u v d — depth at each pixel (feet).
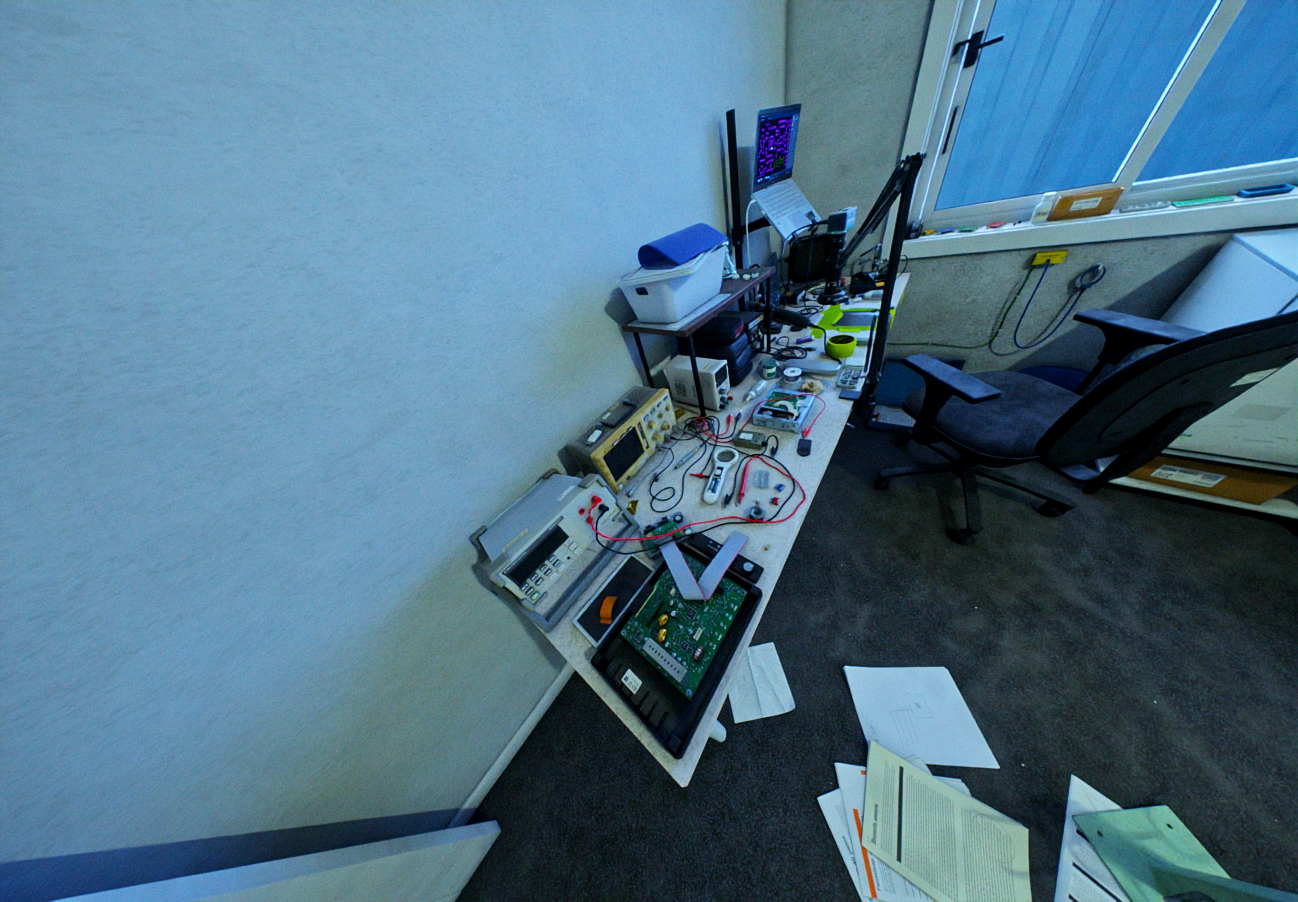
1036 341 4.358
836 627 3.455
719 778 2.807
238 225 1.220
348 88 1.343
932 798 2.432
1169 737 2.404
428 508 2.029
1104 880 2.050
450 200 1.712
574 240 2.349
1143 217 3.251
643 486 2.536
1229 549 3.157
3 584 1.047
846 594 3.677
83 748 1.249
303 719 1.794
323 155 1.337
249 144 1.194
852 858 2.329
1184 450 3.152
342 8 1.279
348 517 1.719
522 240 2.059
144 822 1.424
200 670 1.439
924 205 4.334
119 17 0.965
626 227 2.699
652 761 2.995
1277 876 1.932
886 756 2.632
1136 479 3.648
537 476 2.639
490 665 2.766
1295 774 2.169
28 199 0.932
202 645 1.424
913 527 4.079
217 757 1.557
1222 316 2.848
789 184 3.965
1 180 0.900
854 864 2.308
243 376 1.321
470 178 1.756
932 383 3.206
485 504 2.334
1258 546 3.121
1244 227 2.984
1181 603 2.945
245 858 1.749
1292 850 1.980
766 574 1.766
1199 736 2.376
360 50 1.342
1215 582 2.998
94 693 1.236
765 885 2.339
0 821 1.151
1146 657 2.742
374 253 1.534
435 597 2.218
